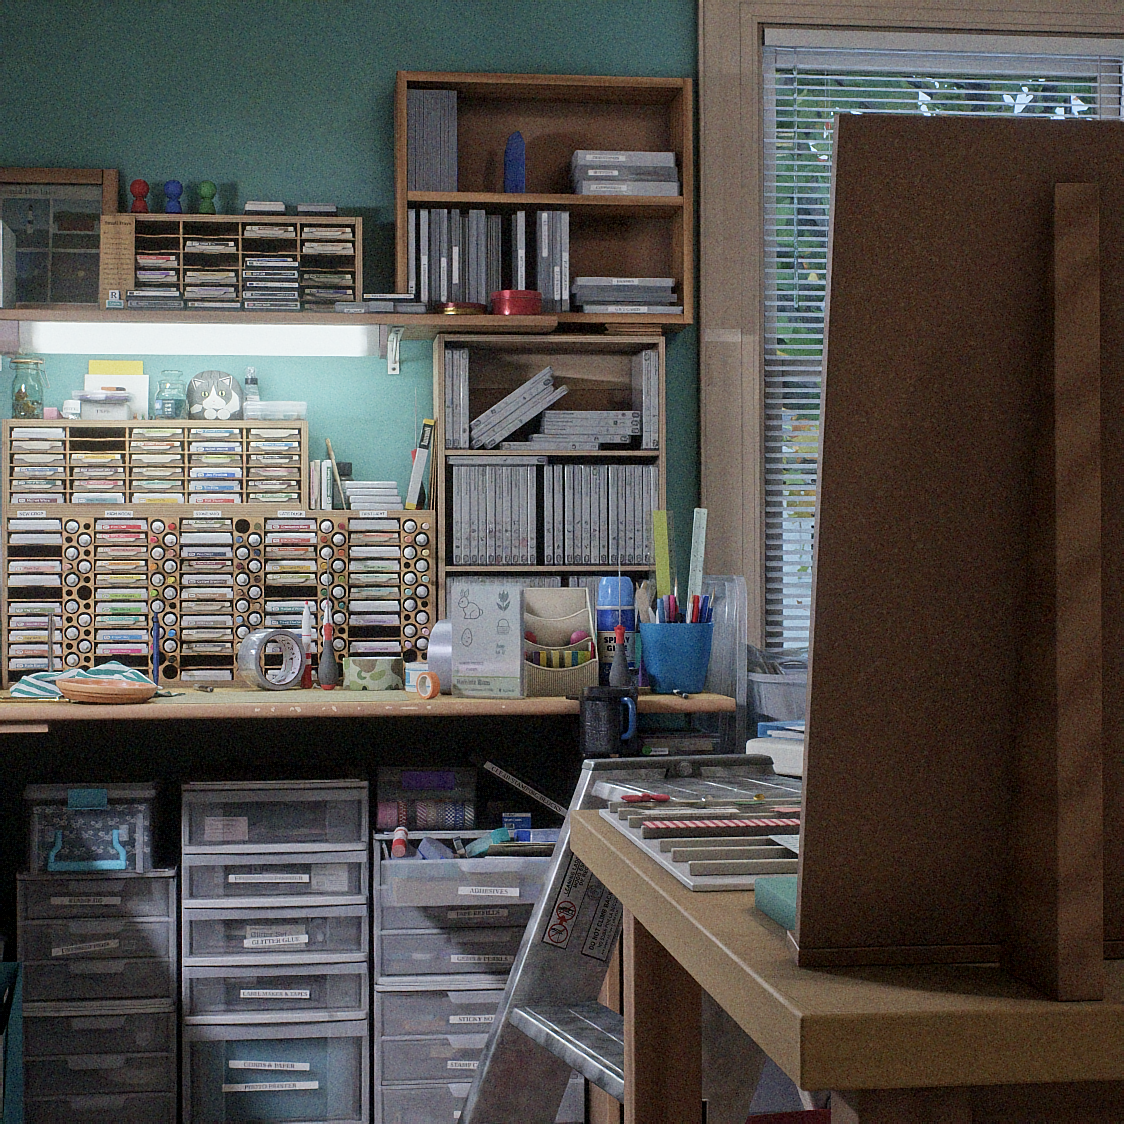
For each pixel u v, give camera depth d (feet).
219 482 12.054
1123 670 2.629
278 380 12.547
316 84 12.589
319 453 12.575
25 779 12.340
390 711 10.478
